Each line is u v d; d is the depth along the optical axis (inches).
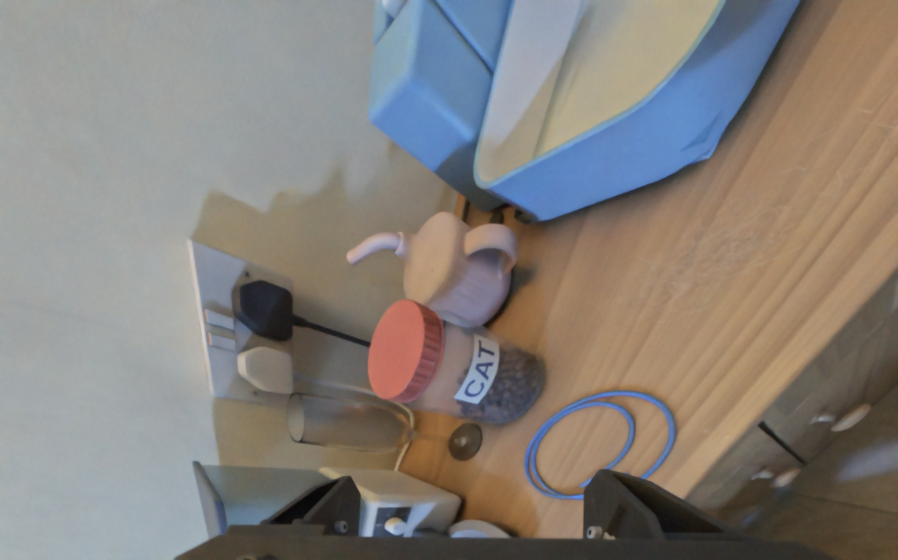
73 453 12.58
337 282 13.34
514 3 7.60
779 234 6.95
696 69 5.87
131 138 8.86
